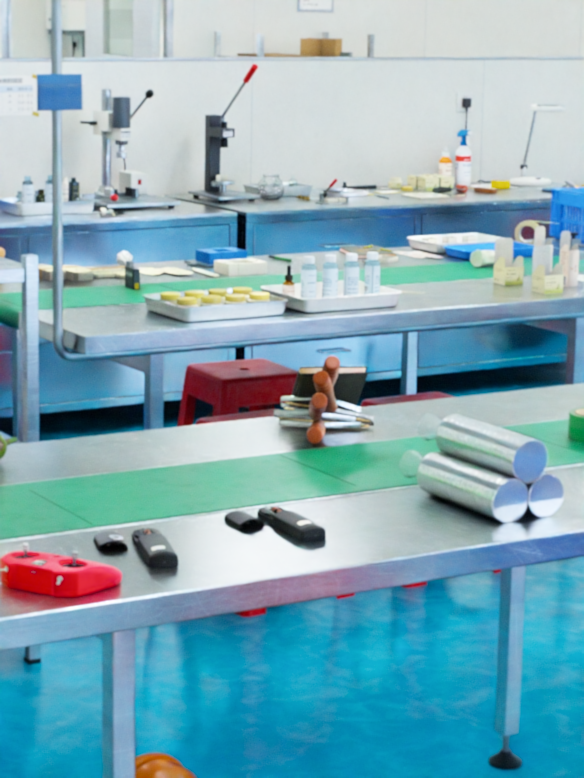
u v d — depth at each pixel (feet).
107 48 37.613
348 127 27.411
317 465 11.559
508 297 18.062
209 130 25.593
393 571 9.743
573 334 18.723
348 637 16.491
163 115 25.936
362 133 27.544
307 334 16.739
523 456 10.393
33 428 15.341
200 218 23.905
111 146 25.635
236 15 36.210
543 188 27.326
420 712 14.812
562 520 10.480
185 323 16.362
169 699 14.986
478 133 28.545
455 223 25.832
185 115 26.100
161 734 14.284
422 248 21.159
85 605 8.906
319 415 12.241
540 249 18.426
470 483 10.522
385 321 17.121
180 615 9.163
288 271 17.403
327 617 17.005
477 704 14.999
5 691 15.092
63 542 9.898
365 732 14.394
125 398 23.815
